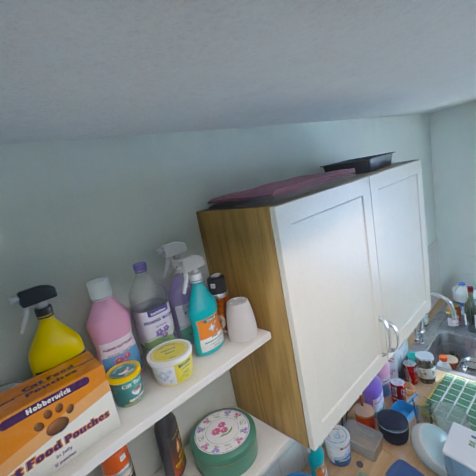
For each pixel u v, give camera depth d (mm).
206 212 977
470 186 2343
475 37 621
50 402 559
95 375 606
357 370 1088
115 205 846
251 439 891
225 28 340
